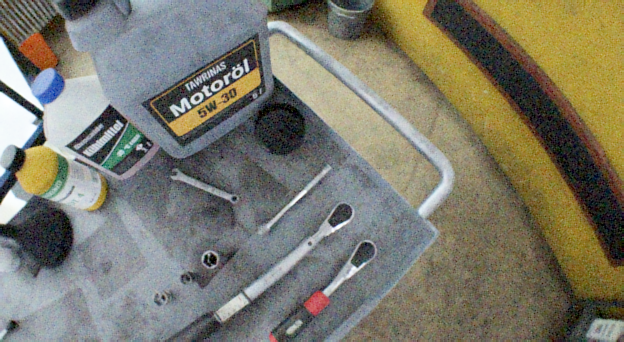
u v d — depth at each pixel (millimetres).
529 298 888
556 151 801
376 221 364
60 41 1860
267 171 406
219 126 401
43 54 1563
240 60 315
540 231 1029
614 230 566
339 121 1384
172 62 251
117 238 365
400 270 319
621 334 442
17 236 284
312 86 1487
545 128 826
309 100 1448
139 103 264
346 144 391
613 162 575
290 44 1635
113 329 302
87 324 303
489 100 1130
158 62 243
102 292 327
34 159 260
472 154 1259
